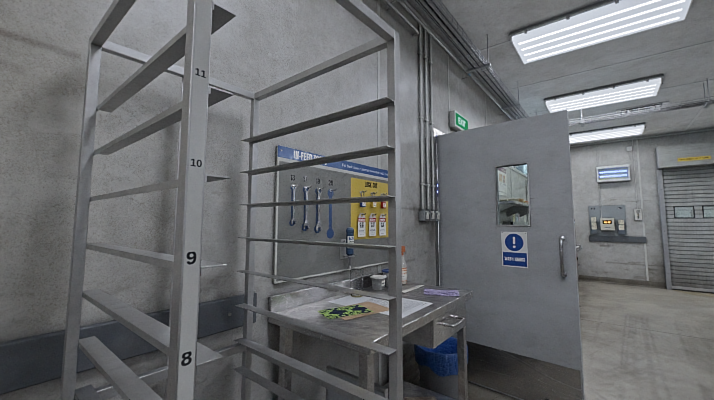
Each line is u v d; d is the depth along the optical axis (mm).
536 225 2248
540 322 2191
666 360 2906
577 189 7023
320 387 1579
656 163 6188
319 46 1706
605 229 6552
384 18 2248
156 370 943
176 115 554
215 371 1173
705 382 2508
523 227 2304
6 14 805
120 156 978
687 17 2663
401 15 2327
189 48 426
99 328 897
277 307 1375
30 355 789
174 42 531
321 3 1737
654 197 6232
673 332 3643
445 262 2697
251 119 1244
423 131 2640
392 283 781
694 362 2865
